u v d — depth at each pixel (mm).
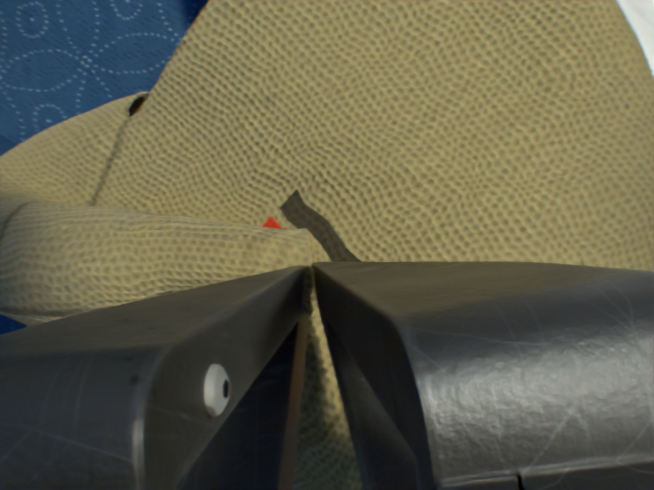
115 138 143
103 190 146
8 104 170
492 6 120
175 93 136
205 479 64
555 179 116
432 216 119
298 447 116
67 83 168
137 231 107
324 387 111
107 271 104
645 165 116
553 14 117
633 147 116
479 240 117
